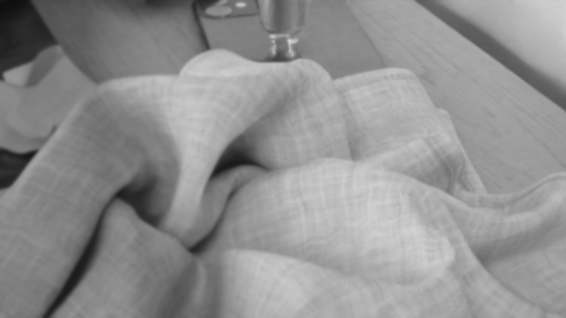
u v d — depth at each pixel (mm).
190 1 667
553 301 426
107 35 621
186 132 399
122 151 404
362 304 342
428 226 375
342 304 340
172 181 419
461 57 615
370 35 635
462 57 615
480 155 523
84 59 593
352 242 387
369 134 499
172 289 380
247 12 630
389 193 386
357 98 526
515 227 408
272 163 445
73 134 399
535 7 618
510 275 434
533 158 523
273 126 441
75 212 379
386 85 532
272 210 412
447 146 428
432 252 371
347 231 390
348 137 504
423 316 347
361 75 537
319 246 396
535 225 417
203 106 398
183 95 403
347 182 396
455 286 357
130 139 417
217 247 415
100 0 663
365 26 646
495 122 552
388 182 390
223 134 398
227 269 382
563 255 451
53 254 371
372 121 512
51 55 538
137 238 372
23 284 364
